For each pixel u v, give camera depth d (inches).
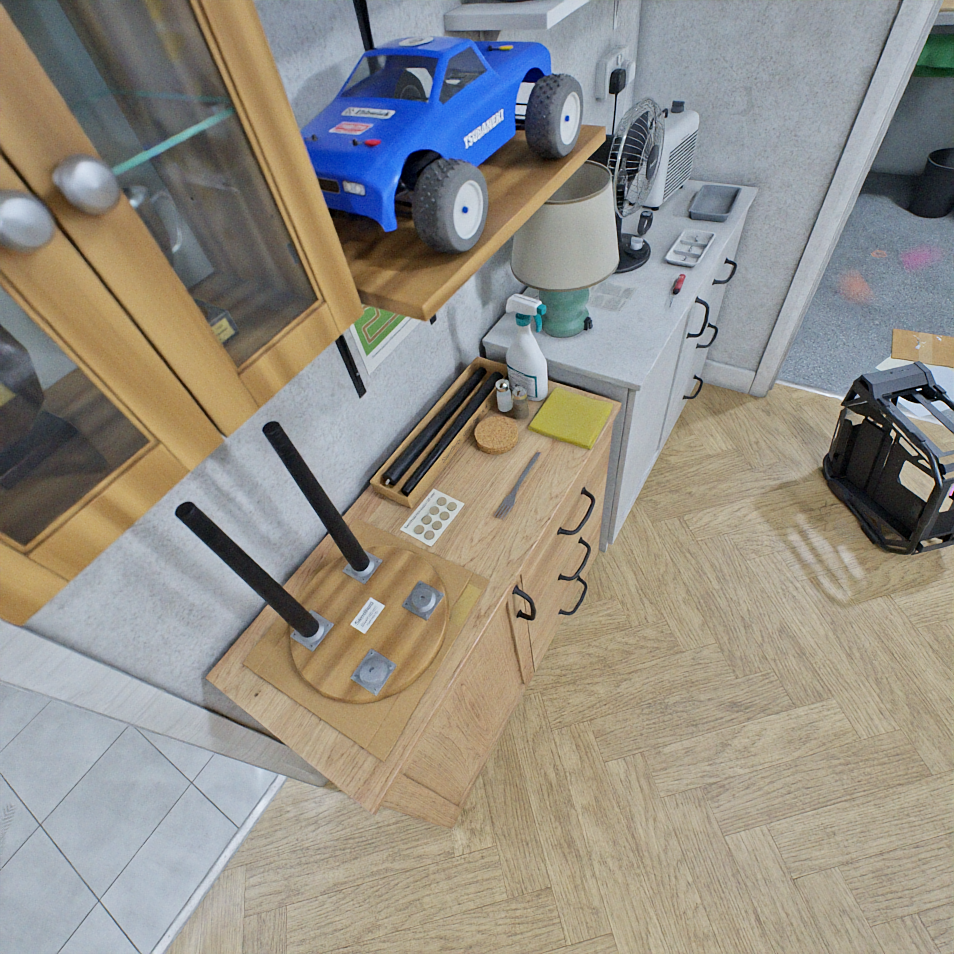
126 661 32.10
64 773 65.79
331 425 40.26
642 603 69.03
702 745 58.20
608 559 73.57
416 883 54.14
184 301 16.93
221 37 15.11
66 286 14.09
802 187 63.64
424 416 51.25
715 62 59.38
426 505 44.01
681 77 62.07
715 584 69.25
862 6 50.40
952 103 111.38
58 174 12.40
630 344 50.62
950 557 67.20
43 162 12.79
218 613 37.22
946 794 52.70
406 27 32.94
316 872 55.89
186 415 18.43
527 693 64.09
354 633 36.75
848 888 49.44
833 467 75.11
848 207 64.15
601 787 57.08
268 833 58.72
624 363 49.11
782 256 70.54
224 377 19.18
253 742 45.55
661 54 61.48
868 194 120.97
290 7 26.47
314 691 35.57
